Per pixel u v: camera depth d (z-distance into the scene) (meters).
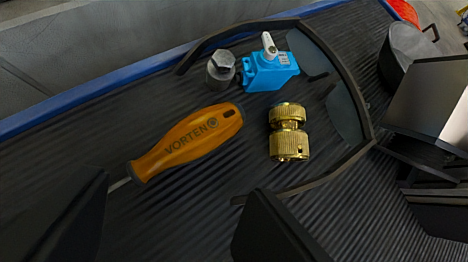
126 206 0.116
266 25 0.156
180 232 0.119
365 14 0.282
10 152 0.106
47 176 0.108
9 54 0.141
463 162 0.151
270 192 0.061
